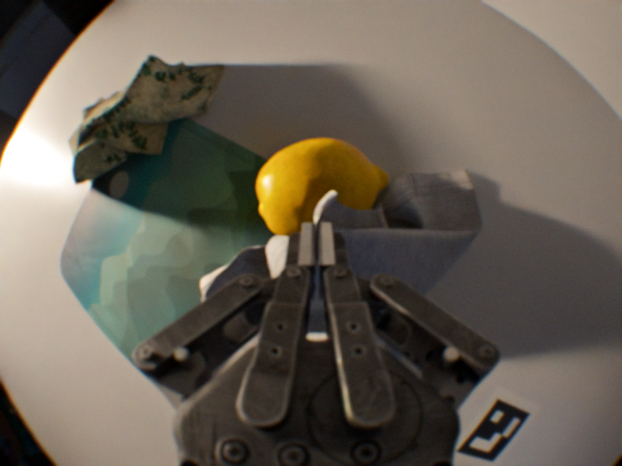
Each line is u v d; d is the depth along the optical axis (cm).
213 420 5.6
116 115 21.5
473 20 27.9
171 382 7.0
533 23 25.4
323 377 6.9
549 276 20.8
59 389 21.3
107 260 24.1
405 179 21.3
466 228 22.2
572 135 23.6
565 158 23.1
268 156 25.1
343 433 5.4
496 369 19.6
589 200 21.8
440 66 26.2
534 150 23.5
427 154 24.2
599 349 17.7
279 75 27.0
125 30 32.9
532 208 22.4
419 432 5.2
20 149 30.7
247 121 26.0
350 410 5.3
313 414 5.9
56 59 77.4
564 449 14.8
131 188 25.4
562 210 22.0
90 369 21.9
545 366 18.8
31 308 23.9
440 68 26.1
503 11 27.8
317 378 6.9
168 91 26.0
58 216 26.2
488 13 28.4
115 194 25.5
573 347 18.7
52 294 24.1
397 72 26.2
